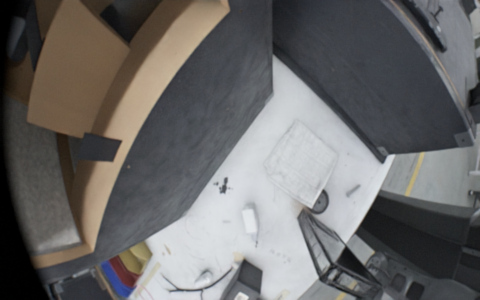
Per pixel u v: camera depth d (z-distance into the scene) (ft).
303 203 1.210
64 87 0.175
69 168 0.325
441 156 3.899
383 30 0.592
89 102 0.298
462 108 0.414
